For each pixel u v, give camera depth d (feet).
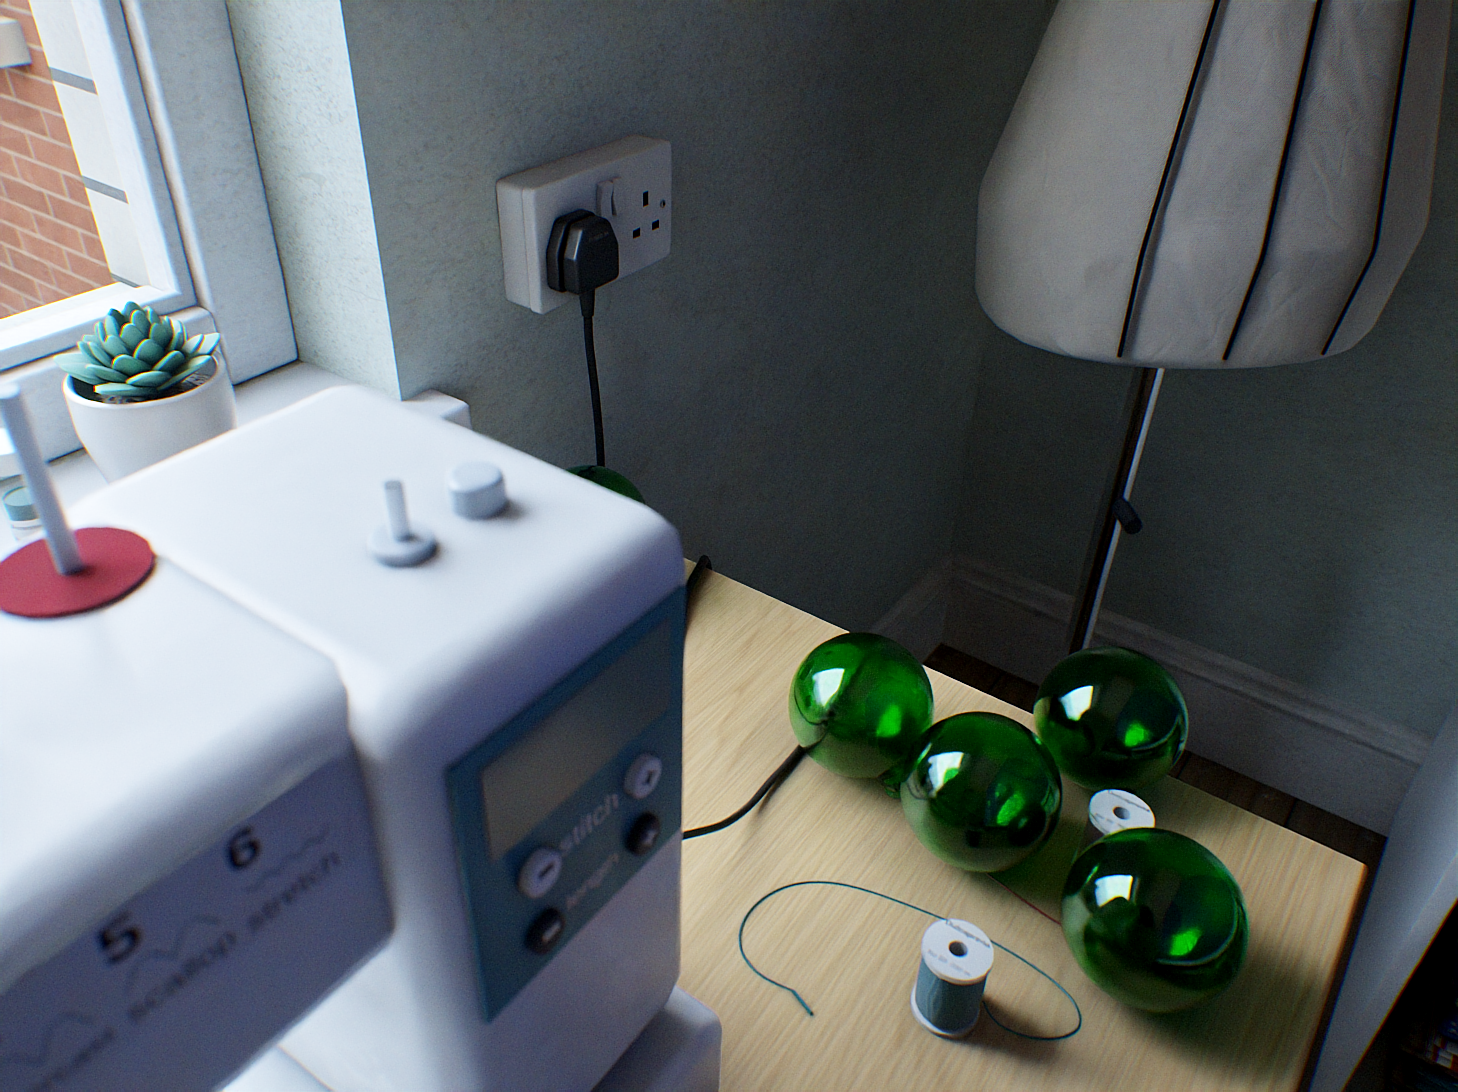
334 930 0.907
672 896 1.314
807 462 4.236
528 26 2.401
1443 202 4.049
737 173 3.208
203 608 0.923
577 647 0.966
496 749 0.909
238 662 0.871
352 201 2.265
